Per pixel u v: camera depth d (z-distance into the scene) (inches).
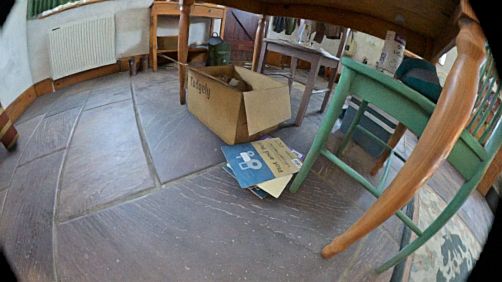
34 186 11.04
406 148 40.64
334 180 24.35
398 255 9.32
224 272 12.25
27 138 16.86
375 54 86.55
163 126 30.13
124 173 19.36
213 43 68.36
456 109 3.25
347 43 98.22
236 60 104.60
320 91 38.82
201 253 13.49
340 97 13.17
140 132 27.58
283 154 25.84
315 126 39.64
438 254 9.13
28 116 23.00
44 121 23.46
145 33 60.12
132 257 11.16
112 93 40.80
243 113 24.28
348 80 12.08
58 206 11.45
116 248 11.24
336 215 18.73
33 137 17.97
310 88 32.59
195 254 13.28
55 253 7.00
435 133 4.74
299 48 30.77
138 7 50.13
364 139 33.99
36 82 31.48
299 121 37.21
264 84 33.50
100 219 13.01
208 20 75.22
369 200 21.08
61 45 32.76
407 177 6.60
